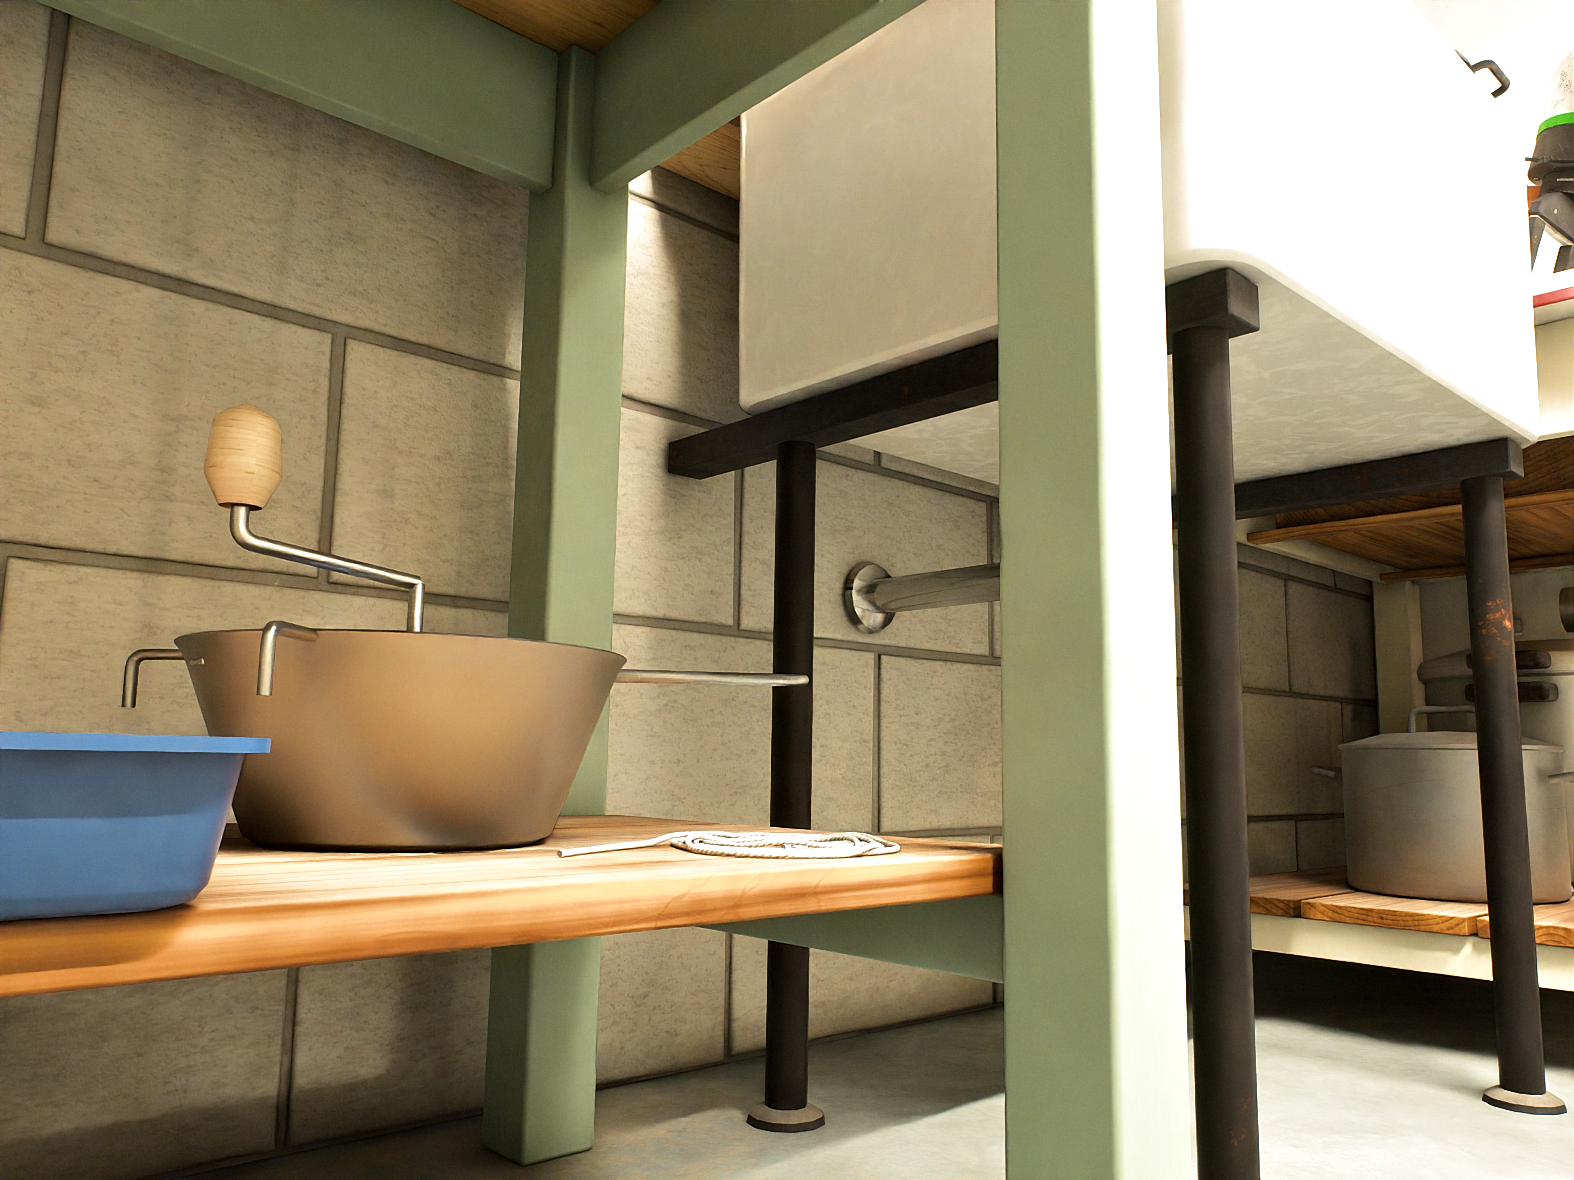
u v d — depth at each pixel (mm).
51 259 776
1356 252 795
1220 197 688
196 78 848
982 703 1399
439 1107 900
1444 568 1970
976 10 832
